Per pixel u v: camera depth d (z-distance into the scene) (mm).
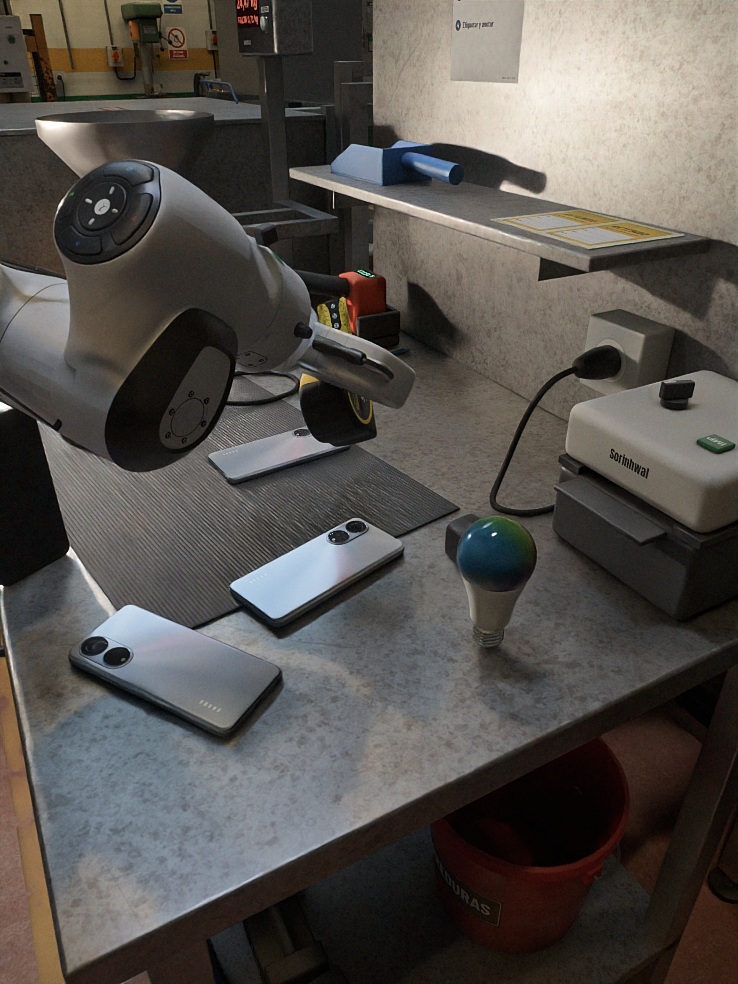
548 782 1114
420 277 1220
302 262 1877
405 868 1110
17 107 2005
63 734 544
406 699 572
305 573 691
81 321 424
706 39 687
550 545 748
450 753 528
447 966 991
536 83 887
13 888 1318
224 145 1659
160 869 454
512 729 546
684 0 696
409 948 1012
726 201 711
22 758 1559
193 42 5680
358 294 1192
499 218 817
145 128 1169
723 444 601
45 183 1524
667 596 638
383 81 1170
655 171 772
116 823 482
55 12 5187
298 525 777
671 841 939
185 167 1289
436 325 1215
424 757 525
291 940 945
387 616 656
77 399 439
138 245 398
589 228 768
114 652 599
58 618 656
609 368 810
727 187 706
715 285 744
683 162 741
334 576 687
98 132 1158
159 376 433
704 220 737
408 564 722
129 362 429
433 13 1021
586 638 630
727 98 684
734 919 1265
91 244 401
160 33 5305
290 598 660
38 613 662
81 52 5365
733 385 719
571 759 1069
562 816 1112
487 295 1075
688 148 732
